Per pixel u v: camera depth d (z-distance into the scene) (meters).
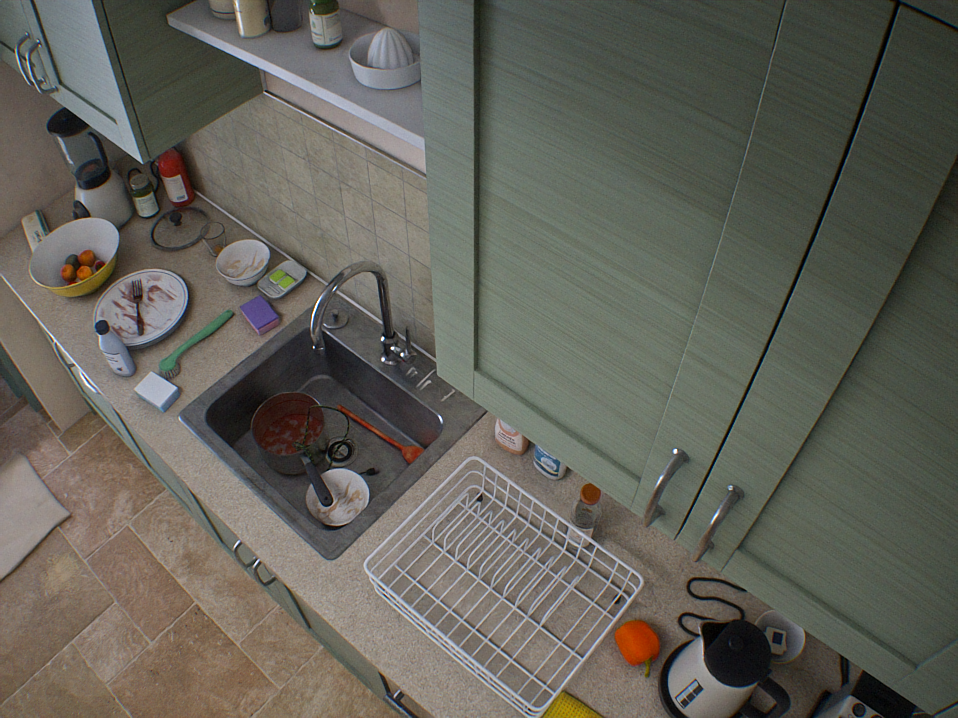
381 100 1.081
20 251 2.092
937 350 0.534
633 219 0.684
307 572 1.496
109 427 2.788
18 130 2.016
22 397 2.873
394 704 1.520
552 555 1.520
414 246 1.584
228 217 2.155
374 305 1.874
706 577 1.482
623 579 1.410
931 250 0.491
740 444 0.756
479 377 1.041
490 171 0.777
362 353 1.840
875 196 0.492
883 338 0.567
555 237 0.773
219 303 1.947
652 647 1.332
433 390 1.772
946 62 0.398
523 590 1.373
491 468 1.504
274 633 2.310
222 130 1.862
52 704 2.114
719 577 1.481
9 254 2.085
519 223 0.798
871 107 0.454
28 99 1.990
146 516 2.557
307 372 1.984
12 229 2.171
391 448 1.877
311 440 1.885
